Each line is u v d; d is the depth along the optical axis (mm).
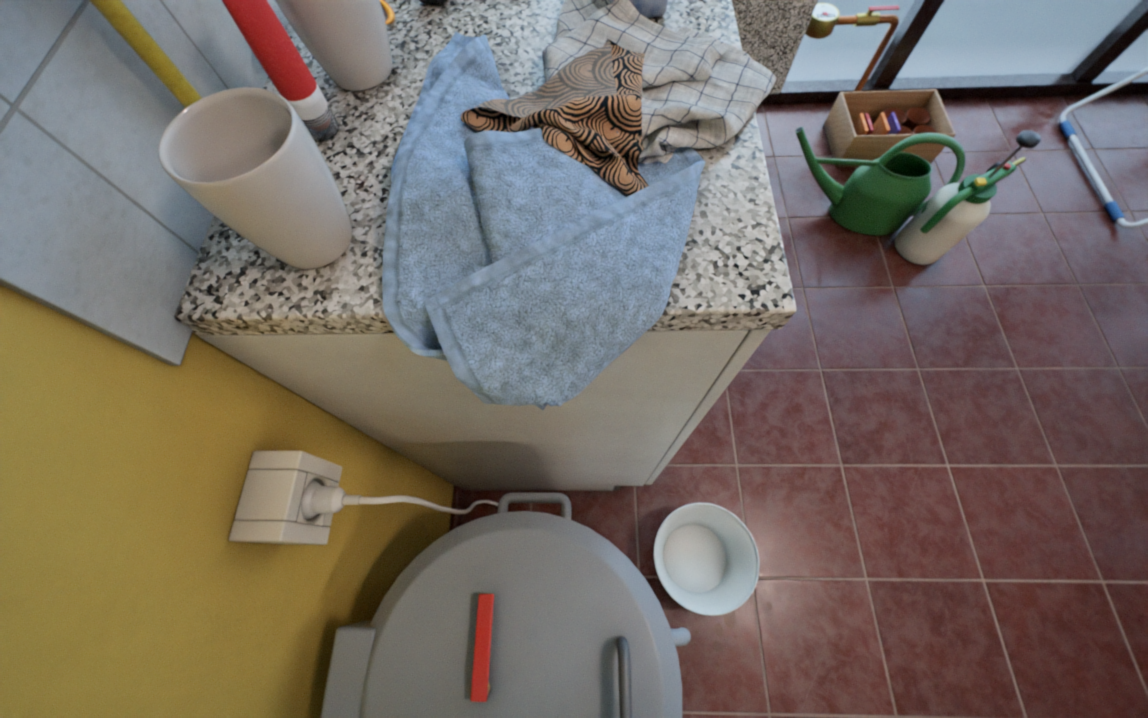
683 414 563
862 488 1132
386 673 478
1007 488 1119
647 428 622
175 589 359
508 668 472
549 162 335
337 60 407
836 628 1019
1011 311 1303
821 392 1231
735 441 1189
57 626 280
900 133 1506
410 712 463
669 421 591
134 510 327
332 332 369
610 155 353
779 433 1193
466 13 483
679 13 470
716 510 1019
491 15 480
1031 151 1529
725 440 1191
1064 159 1509
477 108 375
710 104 407
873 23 1354
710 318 343
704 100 410
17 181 255
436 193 336
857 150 1468
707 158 392
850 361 1262
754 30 664
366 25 393
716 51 433
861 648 1003
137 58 324
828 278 1367
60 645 281
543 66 436
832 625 1021
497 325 325
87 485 297
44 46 268
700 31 458
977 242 1397
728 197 375
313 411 541
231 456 417
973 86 1592
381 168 402
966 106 1618
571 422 599
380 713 465
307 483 448
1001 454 1151
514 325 325
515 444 712
